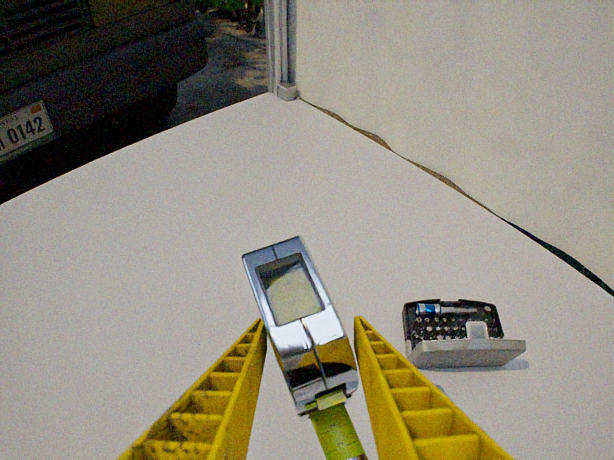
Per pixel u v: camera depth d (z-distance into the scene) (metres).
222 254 0.488
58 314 0.417
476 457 0.081
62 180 0.590
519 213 0.520
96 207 0.545
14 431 0.318
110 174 0.600
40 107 1.159
